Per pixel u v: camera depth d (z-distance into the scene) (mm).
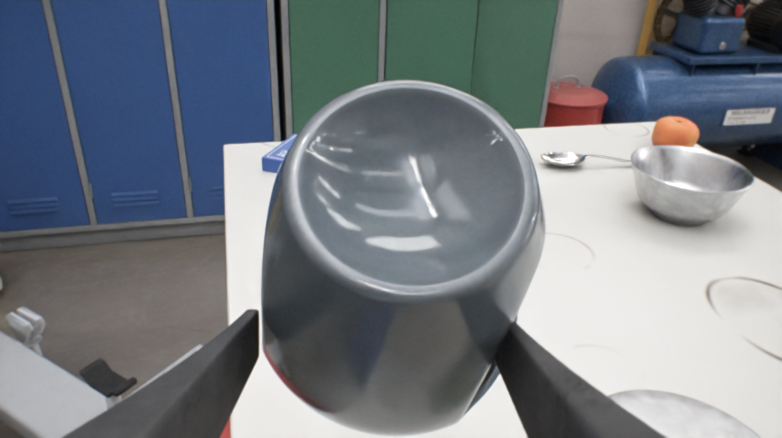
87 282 1830
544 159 834
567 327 538
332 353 158
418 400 169
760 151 2853
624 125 1008
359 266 143
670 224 713
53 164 1848
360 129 163
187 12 1740
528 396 141
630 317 554
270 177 783
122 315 1701
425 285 138
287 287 155
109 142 1857
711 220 692
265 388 460
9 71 1701
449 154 165
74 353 1560
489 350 161
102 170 1891
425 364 155
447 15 1843
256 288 571
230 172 791
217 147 1944
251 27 1800
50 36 1685
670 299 581
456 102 162
